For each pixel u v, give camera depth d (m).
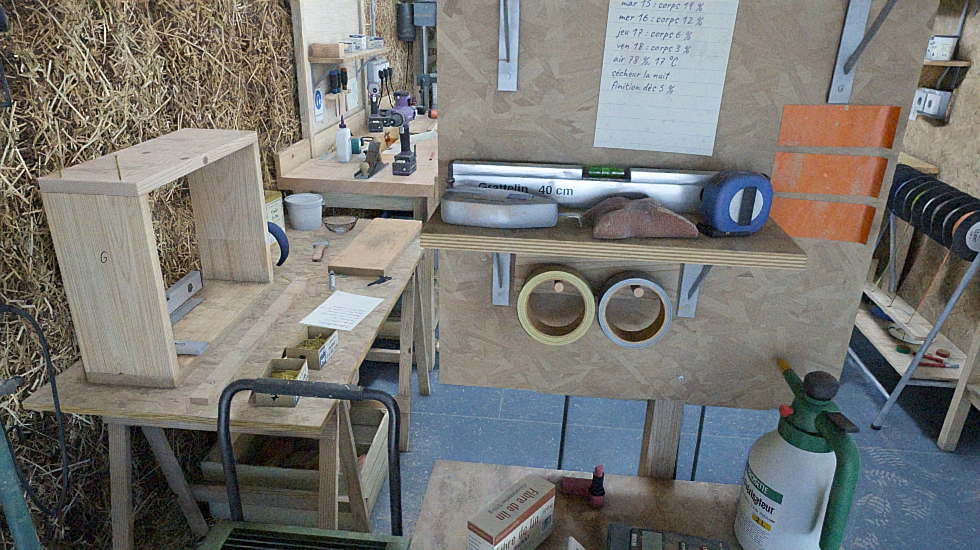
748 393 0.971
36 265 1.461
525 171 0.837
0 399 1.405
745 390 0.970
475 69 0.833
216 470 2.044
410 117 2.648
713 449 2.518
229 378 1.481
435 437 2.543
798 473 0.835
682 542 0.891
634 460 2.445
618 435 2.584
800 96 0.807
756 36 0.786
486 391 2.851
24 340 1.426
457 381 1.013
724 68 0.802
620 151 0.854
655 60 0.807
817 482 0.827
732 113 0.822
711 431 2.624
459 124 0.861
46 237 1.519
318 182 2.618
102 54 1.681
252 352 1.601
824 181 0.842
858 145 0.821
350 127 3.454
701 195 0.830
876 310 3.081
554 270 0.856
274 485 2.044
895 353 2.746
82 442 1.617
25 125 1.432
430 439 2.530
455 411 2.707
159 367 1.427
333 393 1.197
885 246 3.667
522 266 0.907
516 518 0.848
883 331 2.932
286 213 2.775
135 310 1.377
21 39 1.405
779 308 0.915
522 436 2.563
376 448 2.175
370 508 2.145
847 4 0.764
